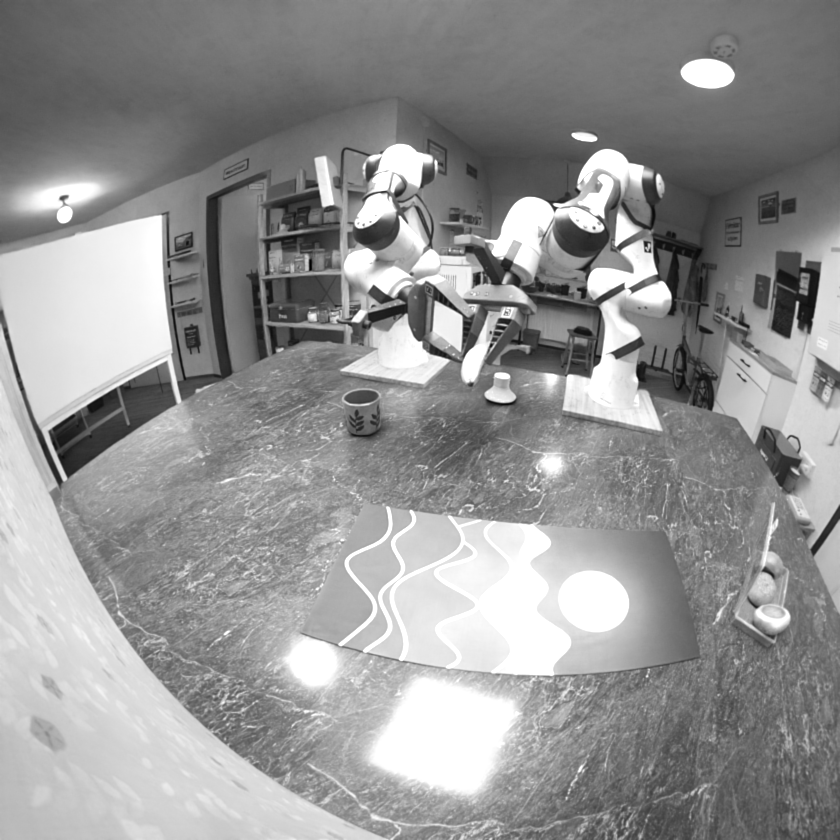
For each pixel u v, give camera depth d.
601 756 0.217
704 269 2.904
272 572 0.473
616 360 0.904
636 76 0.809
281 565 0.487
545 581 0.472
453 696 0.321
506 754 0.245
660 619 0.378
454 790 0.205
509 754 0.244
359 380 1.127
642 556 0.493
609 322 0.886
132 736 0.074
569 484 0.678
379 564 0.503
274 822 0.087
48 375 0.847
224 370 3.427
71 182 1.067
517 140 2.458
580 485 0.674
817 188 0.682
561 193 3.389
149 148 1.274
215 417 0.899
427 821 0.168
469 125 2.172
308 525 0.570
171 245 2.694
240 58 0.719
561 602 0.436
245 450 0.761
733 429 0.886
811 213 0.794
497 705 0.307
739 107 0.645
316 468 0.714
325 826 0.122
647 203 0.667
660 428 0.850
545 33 0.679
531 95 1.402
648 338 3.822
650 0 0.333
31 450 0.424
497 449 0.790
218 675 0.299
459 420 0.905
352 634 0.393
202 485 0.636
